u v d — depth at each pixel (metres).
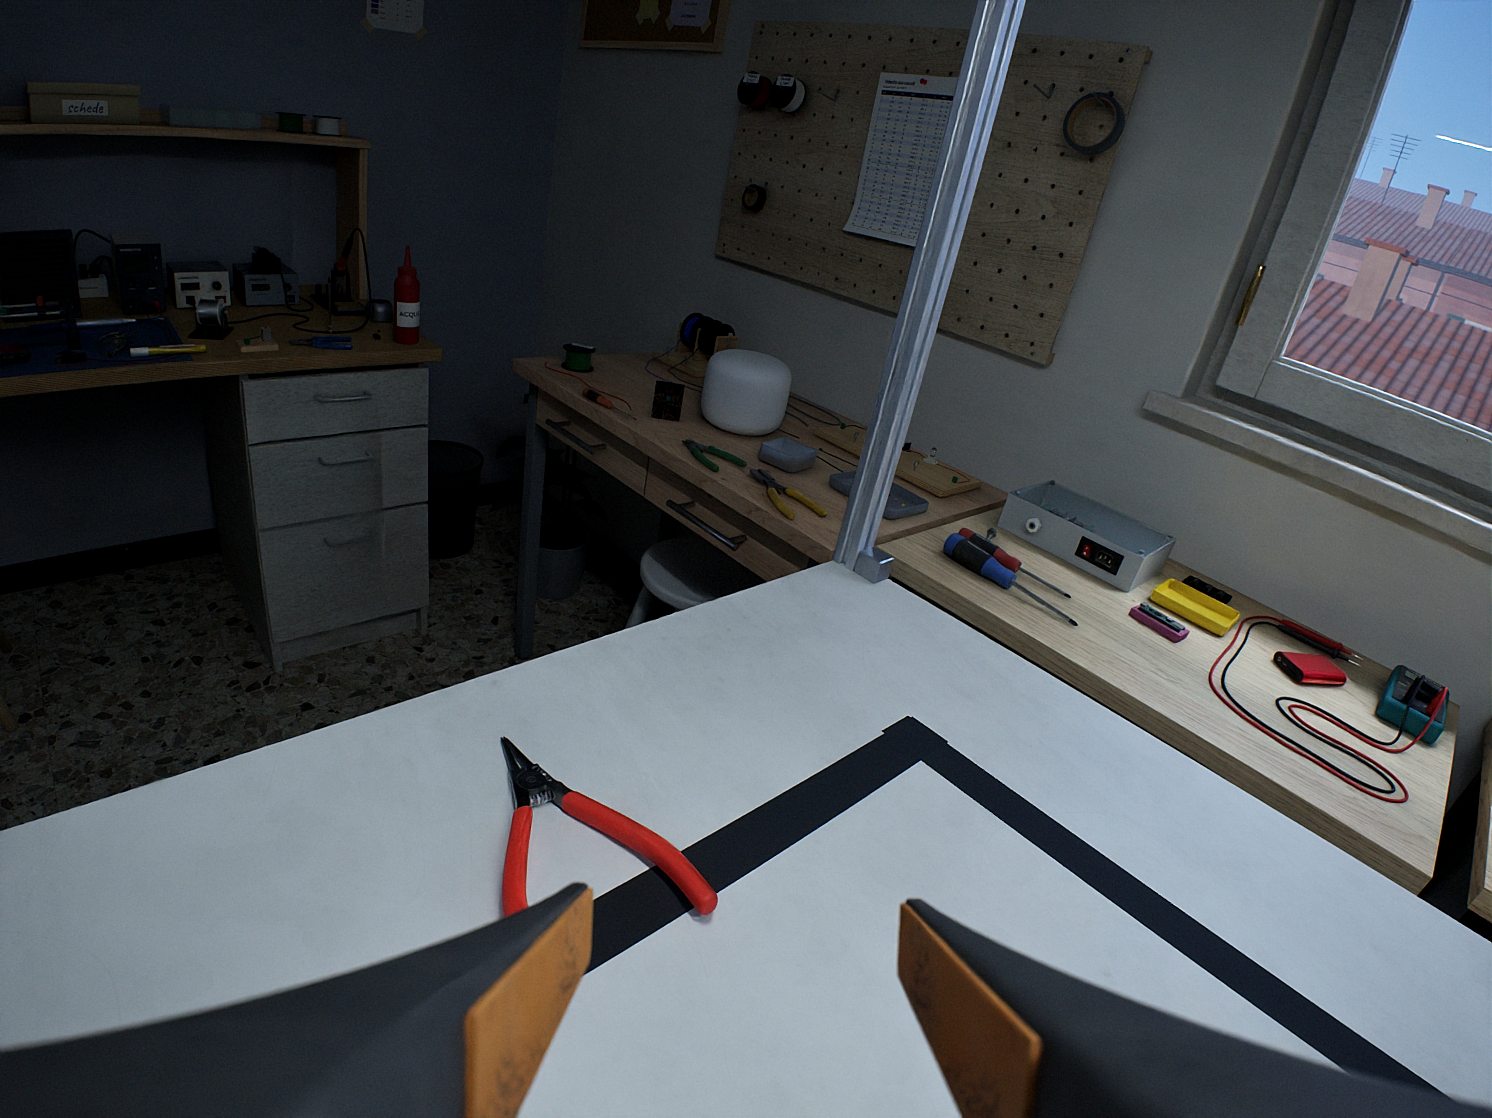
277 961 0.358
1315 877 0.537
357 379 1.528
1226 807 0.597
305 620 1.692
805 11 1.485
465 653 1.919
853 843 0.504
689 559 1.619
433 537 2.382
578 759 0.527
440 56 1.887
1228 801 0.604
